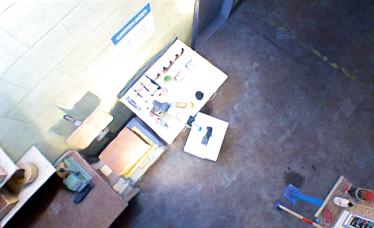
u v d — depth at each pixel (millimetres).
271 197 2608
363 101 2867
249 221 2550
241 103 2931
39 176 1405
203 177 2704
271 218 2547
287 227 2514
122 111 2405
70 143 1569
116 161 1870
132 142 1908
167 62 2150
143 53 1872
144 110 2031
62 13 966
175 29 2064
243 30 3222
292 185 2626
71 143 1578
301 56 3075
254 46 3146
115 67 1658
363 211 1530
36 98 1194
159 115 2013
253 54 3113
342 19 3207
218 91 2989
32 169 1362
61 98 1376
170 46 2185
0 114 1062
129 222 2602
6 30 816
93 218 1839
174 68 2130
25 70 1011
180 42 2202
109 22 1260
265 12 3290
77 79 1379
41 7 868
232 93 2973
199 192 2660
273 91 2957
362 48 3070
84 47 1233
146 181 2720
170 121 1982
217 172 2713
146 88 2081
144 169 2306
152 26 1680
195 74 2104
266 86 2979
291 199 2585
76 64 1275
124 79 1916
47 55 1057
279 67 3045
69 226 1830
